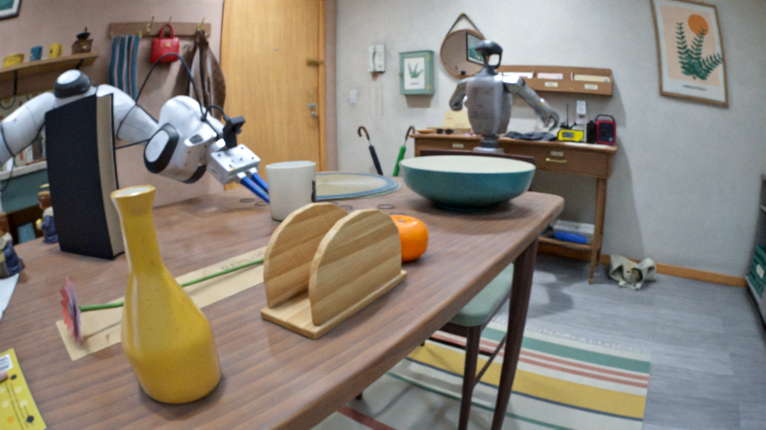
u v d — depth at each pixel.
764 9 1.072
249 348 0.264
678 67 1.662
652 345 1.318
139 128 0.770
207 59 2.051
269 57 2.564
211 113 2.149
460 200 0.618
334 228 0.293
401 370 1.338
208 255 0.455
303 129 2.984
